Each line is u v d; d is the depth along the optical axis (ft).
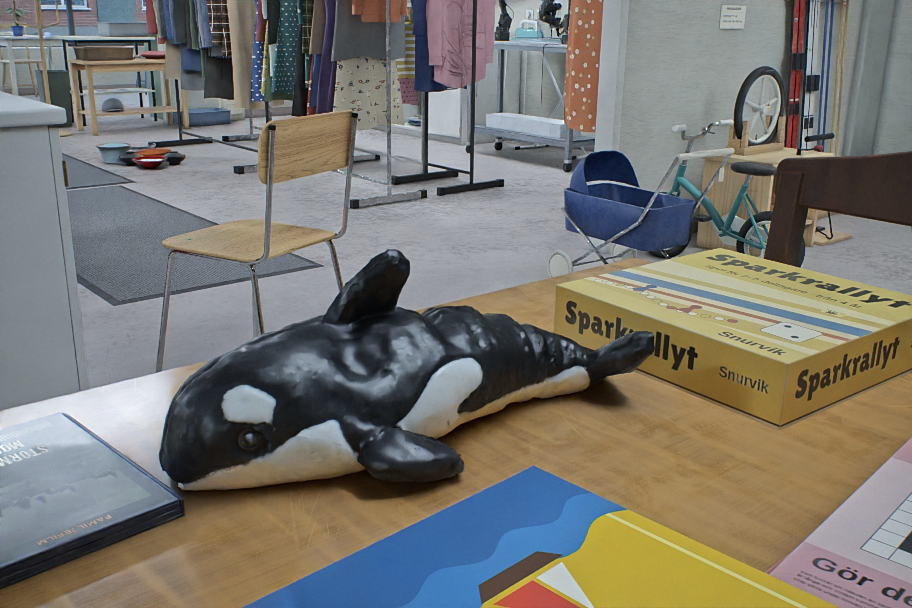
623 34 13.217
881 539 1.913
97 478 2.068
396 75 17.848
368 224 15.834
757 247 12.552
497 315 2.599
